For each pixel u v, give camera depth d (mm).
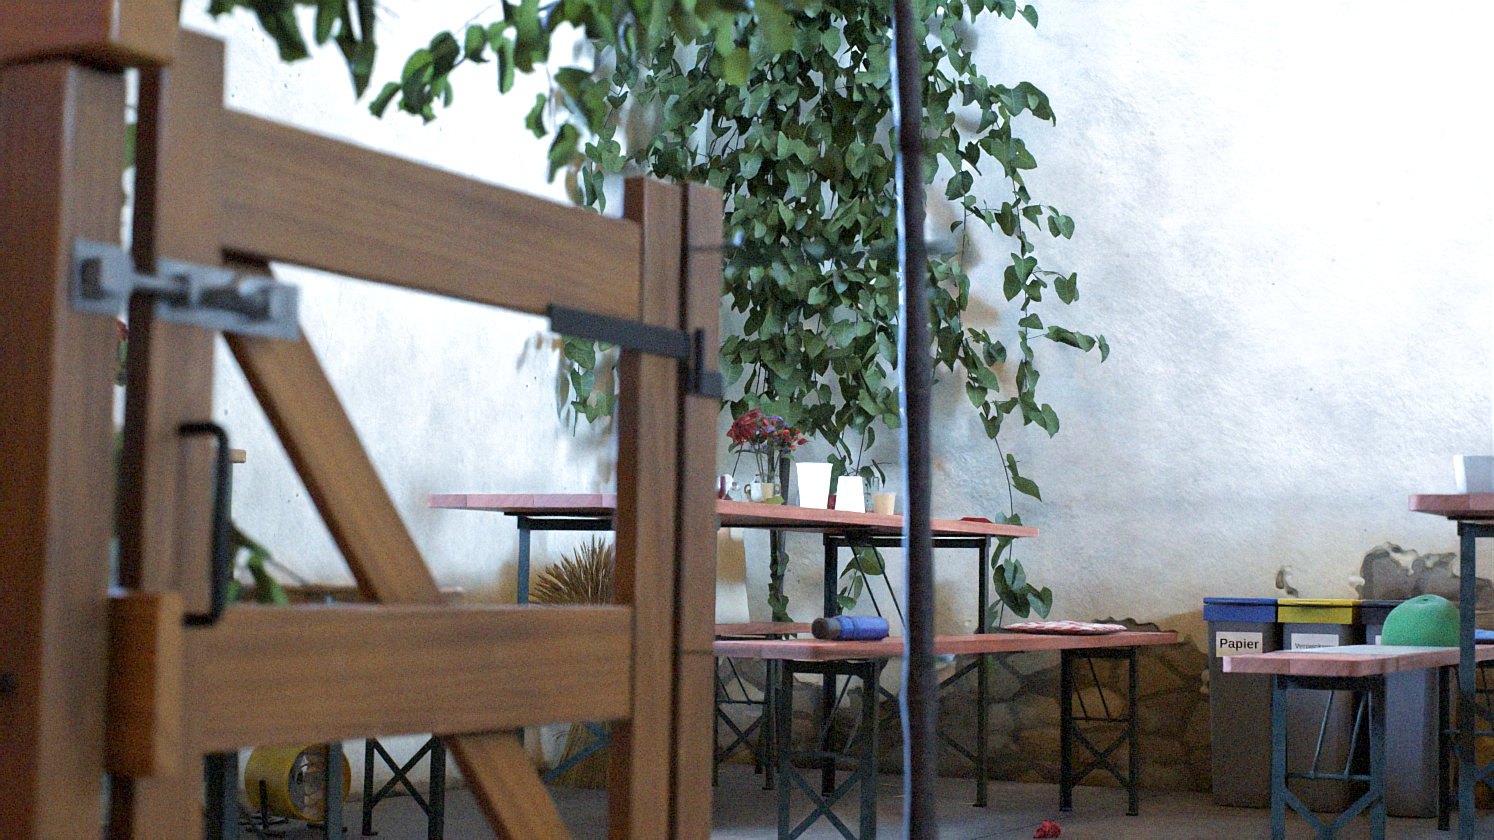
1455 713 6162
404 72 2651
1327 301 6500
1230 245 6652
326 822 2651
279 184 1737
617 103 6824
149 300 1611
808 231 6722
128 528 1605
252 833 5075
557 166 2794
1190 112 6741
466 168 6331
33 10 1553
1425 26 6418
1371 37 6493
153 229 1614
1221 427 6626
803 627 6576
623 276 2186
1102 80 6882
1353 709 6040
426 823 5368
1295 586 6489
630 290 2197
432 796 5010
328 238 1789
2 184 1560
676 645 2271
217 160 1670
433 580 1950
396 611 1859
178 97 1634
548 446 6677
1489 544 6231
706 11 2472
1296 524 6498
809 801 6110
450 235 1935
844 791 4486
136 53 1541
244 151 1701
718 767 7182
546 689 2055
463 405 6304
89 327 1552
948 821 5650
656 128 7271
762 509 4860
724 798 6149
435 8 6212
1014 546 6918
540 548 6632
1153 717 6662
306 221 1765
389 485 6002
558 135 2516
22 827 1508
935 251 2224
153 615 1548
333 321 5802
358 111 5904
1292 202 6569
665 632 2240
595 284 2140
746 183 7469
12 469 1535
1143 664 6690
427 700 1895
